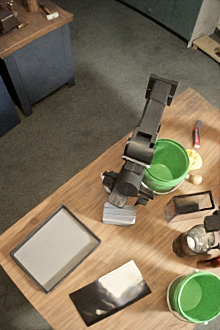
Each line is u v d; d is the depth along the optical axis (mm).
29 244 979
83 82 2390
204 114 1252
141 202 786
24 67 1757
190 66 2533
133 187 660
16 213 1892
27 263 949
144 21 2818
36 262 953
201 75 2490
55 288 923
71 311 890
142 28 2757
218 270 960
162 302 912
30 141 2131
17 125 2190
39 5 1699
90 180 1099
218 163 1148
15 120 2126
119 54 2557
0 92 1759
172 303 830
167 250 993
